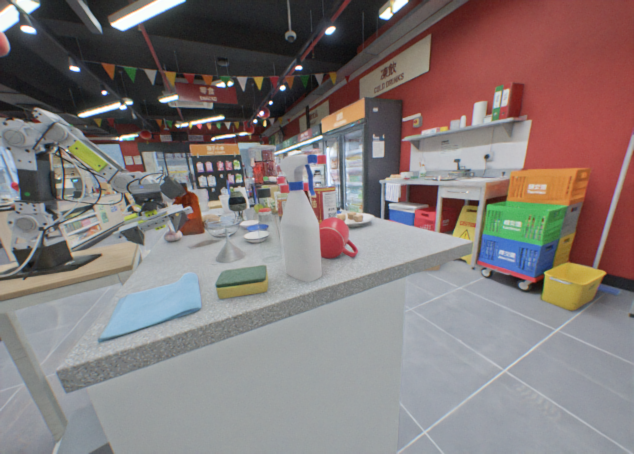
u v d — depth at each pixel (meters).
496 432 0.904
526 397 1.028
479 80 2.415
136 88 5.128
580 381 1.083
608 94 1.680
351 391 0.532
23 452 0.945
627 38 1.569
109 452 0.751
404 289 0.536
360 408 0.562
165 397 0.343
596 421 0.918
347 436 0.564
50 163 0.635
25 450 0.952
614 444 0.843
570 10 1.776
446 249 0.577
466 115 2.589
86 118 5.453
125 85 4.931
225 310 0.378
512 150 2.255
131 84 4.901
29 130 0.567
